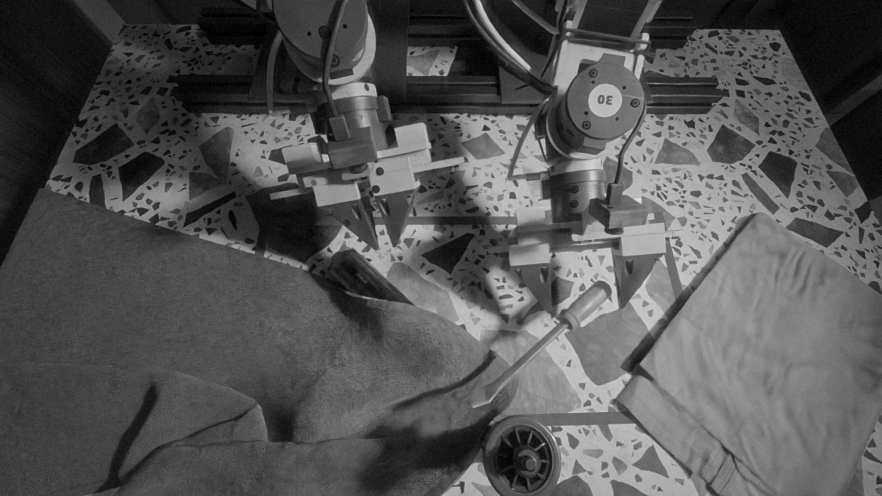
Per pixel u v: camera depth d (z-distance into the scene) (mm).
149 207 497
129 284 451
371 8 578
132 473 359
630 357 435
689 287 470
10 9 650
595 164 364
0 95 624
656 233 363
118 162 523
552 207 388
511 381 404
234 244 479
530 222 375
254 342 427
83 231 477
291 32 239
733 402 410
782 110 590
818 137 570
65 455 379
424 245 484
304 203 505
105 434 381
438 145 548
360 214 369
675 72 617
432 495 371
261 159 531
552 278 471
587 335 443
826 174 543
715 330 440
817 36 846
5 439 384
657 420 404
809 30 854
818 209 519
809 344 428
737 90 604
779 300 456
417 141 360
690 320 437
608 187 302
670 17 611
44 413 387
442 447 384
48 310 436
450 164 351
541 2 608
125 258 464
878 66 870
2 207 622
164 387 383
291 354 419
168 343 425
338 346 420
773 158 552
